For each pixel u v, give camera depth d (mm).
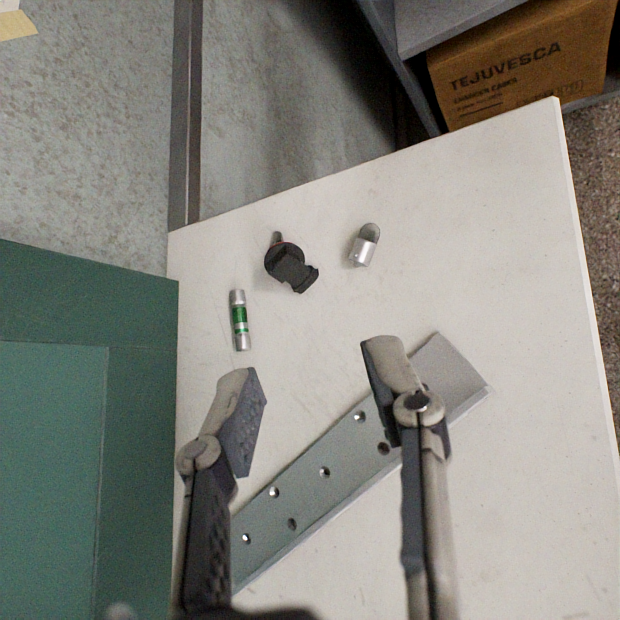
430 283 253
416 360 247
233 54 561
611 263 954
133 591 311
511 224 231
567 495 200
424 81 972
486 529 218
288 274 288
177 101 438
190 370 368
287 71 690
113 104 384
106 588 293
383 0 732
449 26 717
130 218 384
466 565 221
